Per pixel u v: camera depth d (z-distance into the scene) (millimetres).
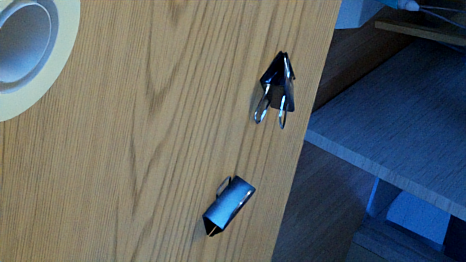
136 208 472
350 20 2475
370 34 3034
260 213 626
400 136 2860
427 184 2670
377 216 4173
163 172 480
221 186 536
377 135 2840
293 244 3323
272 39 521
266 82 537
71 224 426
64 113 383
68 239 429
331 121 2856
